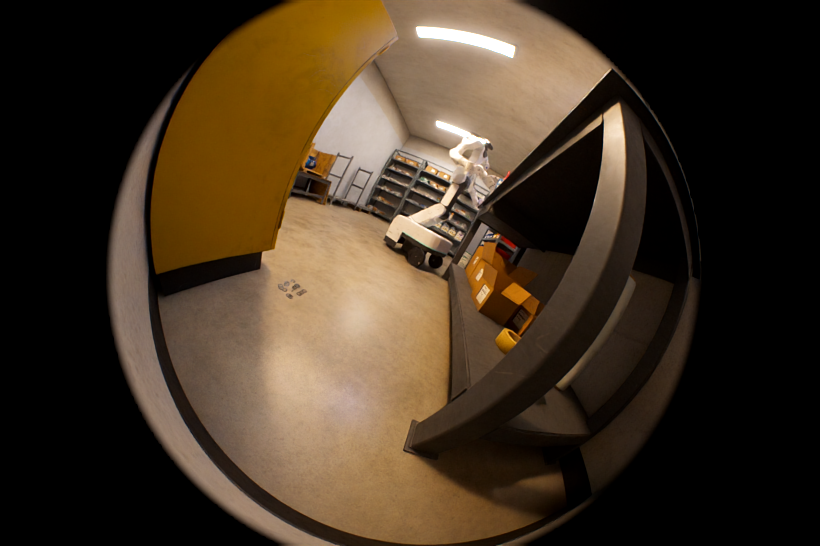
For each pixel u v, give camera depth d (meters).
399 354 0.514
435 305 1.028
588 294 0.108
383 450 0.212
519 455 0.225
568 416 0.195
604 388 0.211
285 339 0.341
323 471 0.125
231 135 0.152
